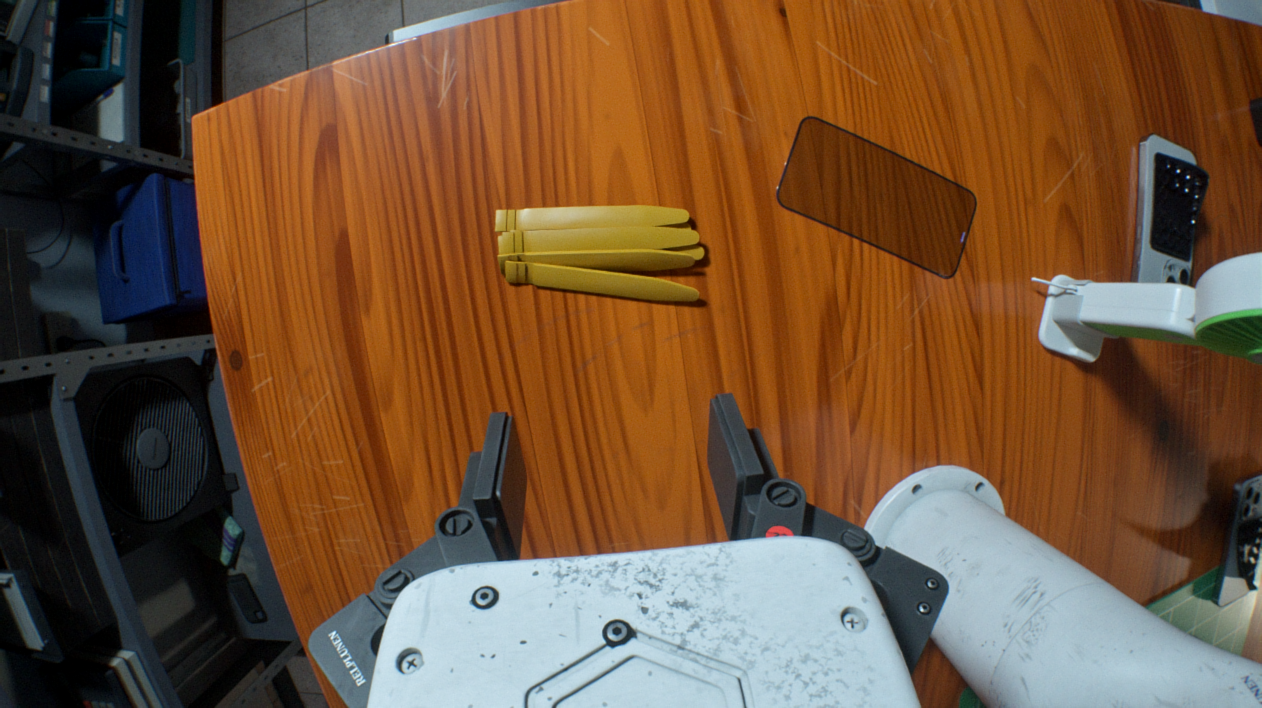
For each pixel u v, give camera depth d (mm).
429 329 351
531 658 84
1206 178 285
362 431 361
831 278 341
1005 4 311
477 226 342
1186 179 300
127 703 674
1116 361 341
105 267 977
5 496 561
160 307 988
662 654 83
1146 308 245
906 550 321
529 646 86
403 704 77
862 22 318
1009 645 204
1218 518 355
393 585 116
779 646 83
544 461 359
